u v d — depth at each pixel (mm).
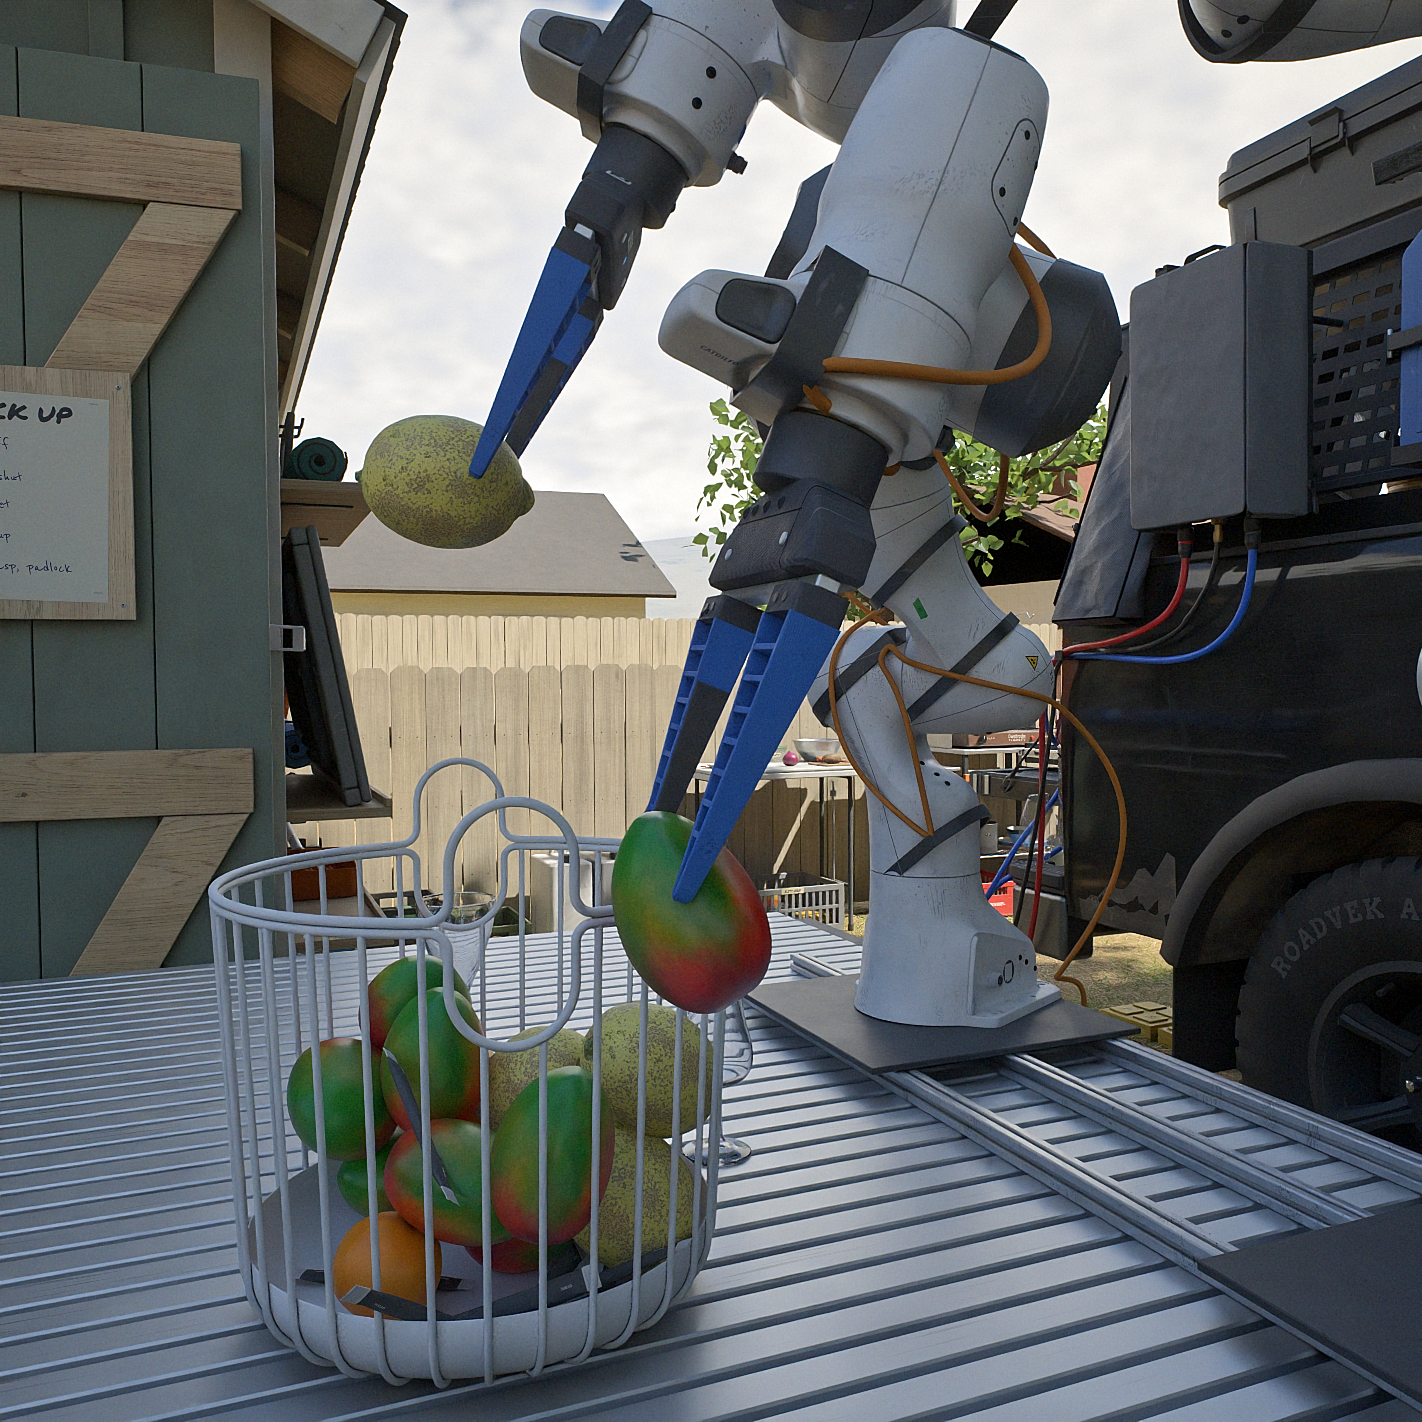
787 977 1433
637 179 658
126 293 1590
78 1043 1191
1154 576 2561
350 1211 779
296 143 2166
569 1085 601
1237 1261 676
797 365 475
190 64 1719
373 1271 575
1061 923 2874
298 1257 723
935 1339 646
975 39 500
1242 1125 953
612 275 680
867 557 457
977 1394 596
